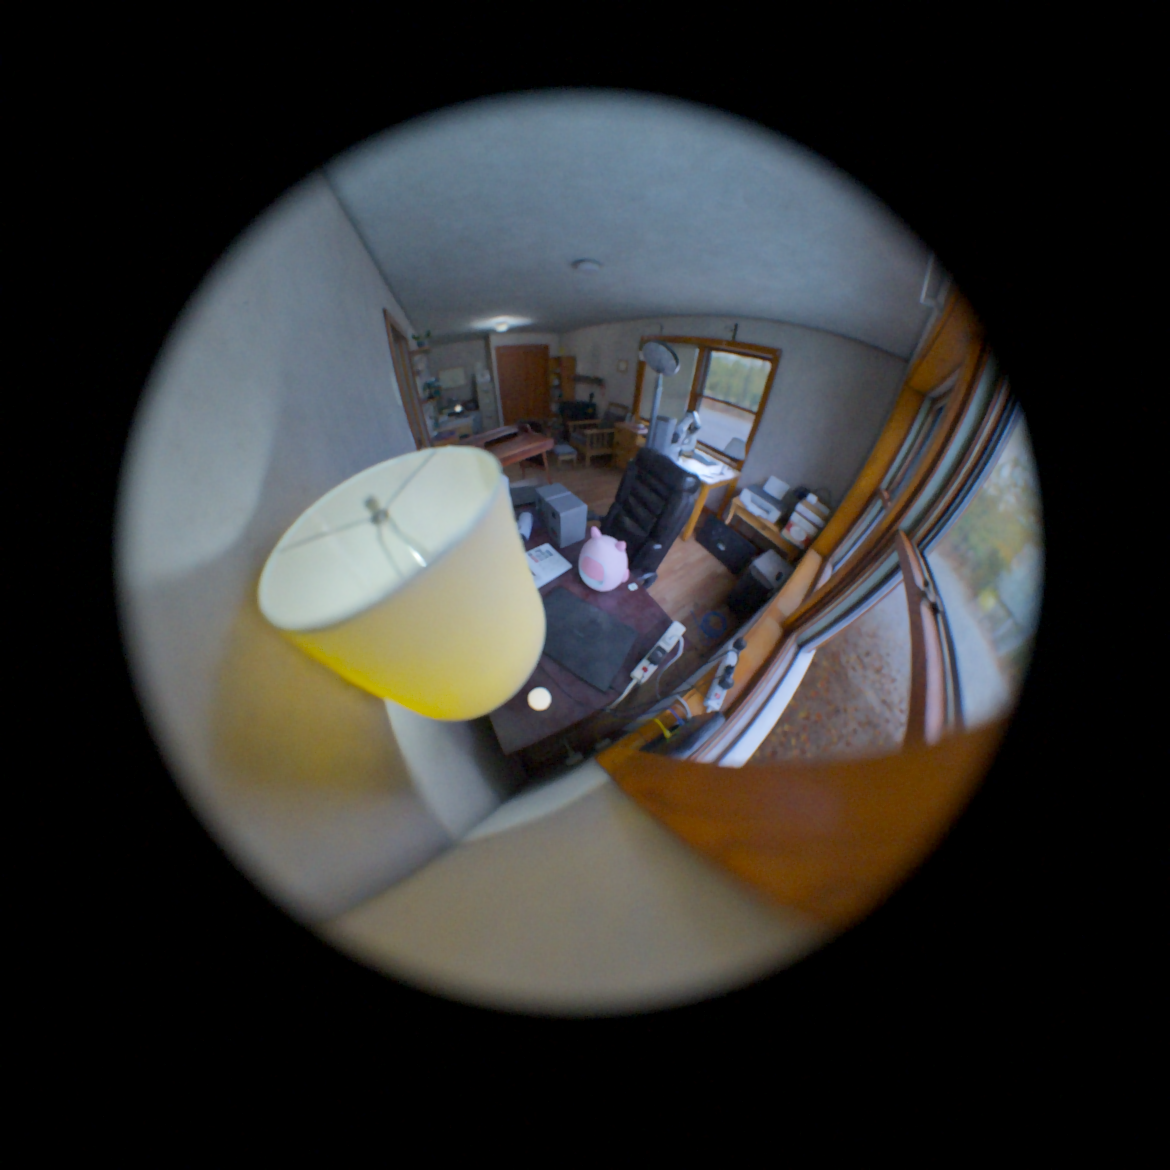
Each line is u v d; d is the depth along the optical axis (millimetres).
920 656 82
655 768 208
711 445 2425
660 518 1122
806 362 1012
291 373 161
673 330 1931
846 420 951
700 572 2017
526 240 568
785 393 1320
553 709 613
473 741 574
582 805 235
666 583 1921
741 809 62
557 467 3540
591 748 921
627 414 3035
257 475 128
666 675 1354
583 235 545
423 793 233
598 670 690
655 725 561
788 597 887
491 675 262
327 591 240
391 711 301
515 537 280
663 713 590
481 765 516
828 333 713
